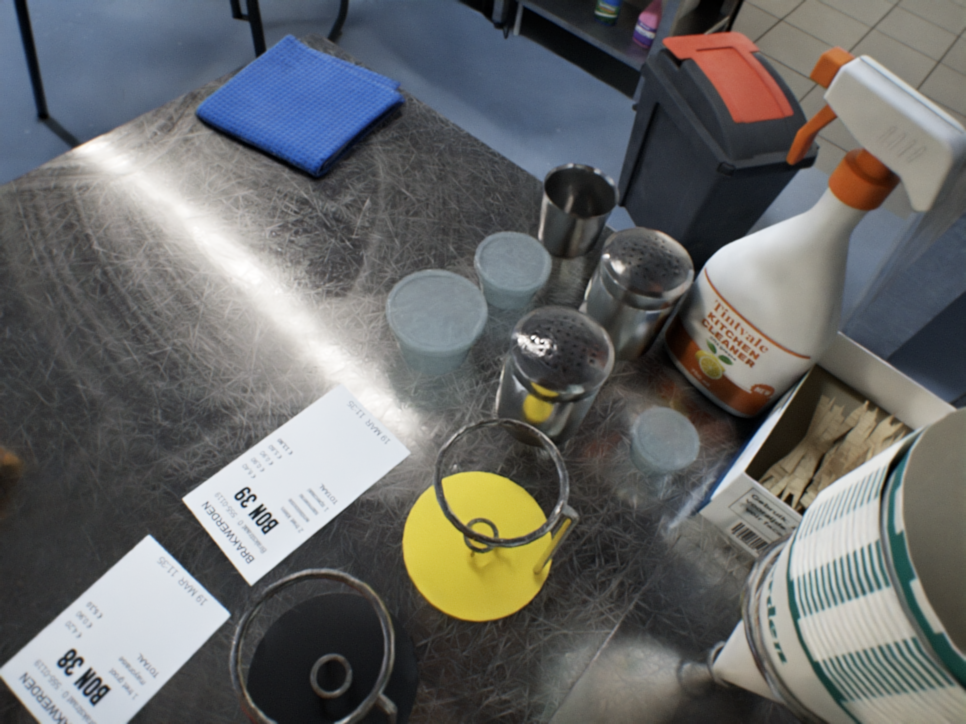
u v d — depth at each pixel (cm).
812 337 44.0
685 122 151.0
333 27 221.9
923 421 49.4
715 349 50.1
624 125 216.6
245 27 223.6
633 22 222.3
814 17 270.8
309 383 50.9
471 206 63.2
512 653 42.0
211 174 61.8
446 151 67.0
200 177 61.4
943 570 28.1
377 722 38.6
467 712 39.9
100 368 49.7
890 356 175.3
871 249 197.7
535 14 247.4
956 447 24.4
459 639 42.1
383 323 54.7
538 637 42.7
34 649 39.0
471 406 51.4
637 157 178.7
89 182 59.6
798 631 24.8
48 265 54.2
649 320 50.3
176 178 61.0
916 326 160.7
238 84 67.3
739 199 156.6
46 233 56.0
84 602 40.7
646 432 51.8
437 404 51.2
